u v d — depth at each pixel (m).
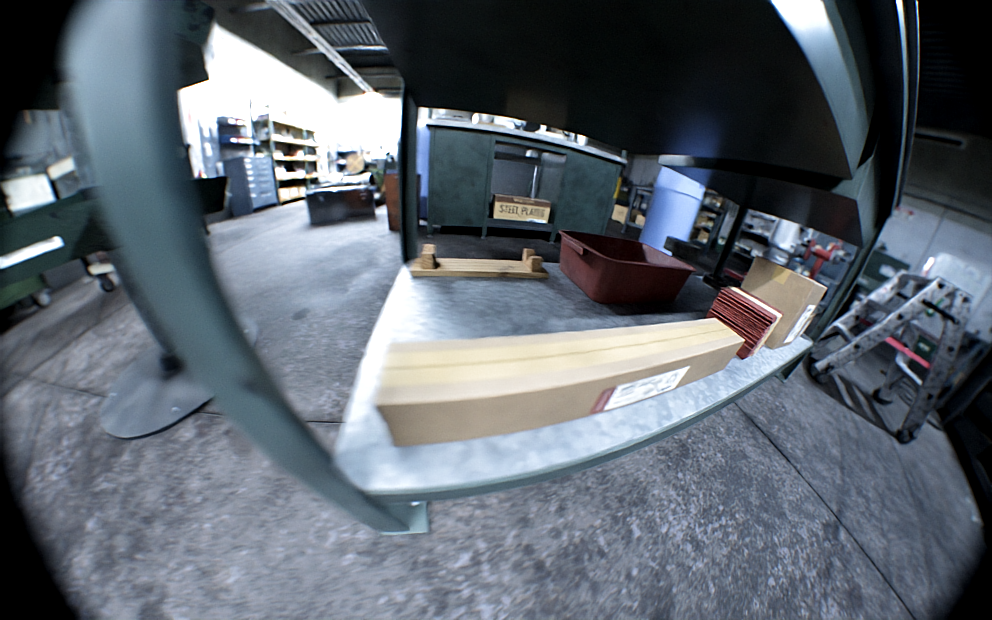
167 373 0.313
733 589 0.186
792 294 0.440
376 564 0.228
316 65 3.417
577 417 0.277
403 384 0.196
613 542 0.297
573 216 1.997
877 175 0.184
